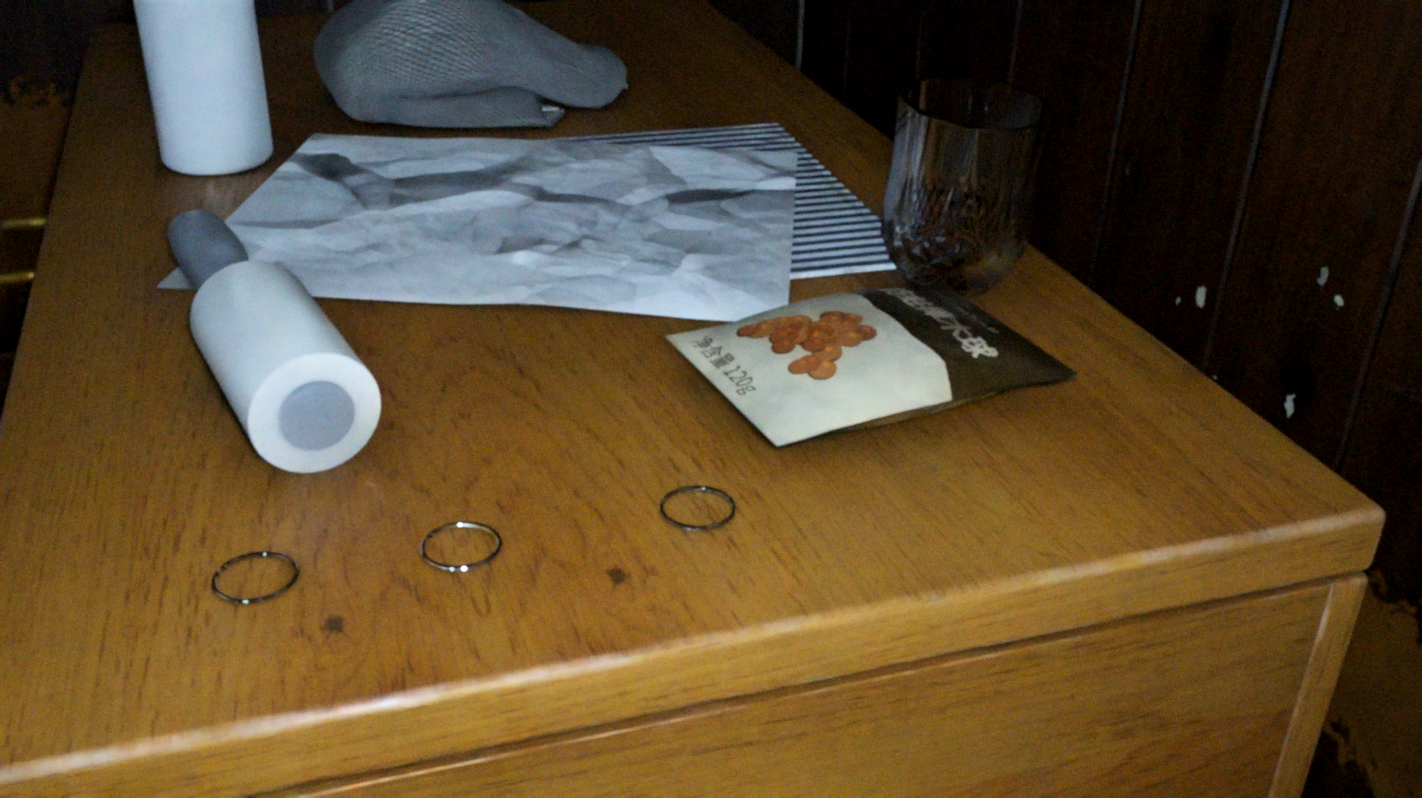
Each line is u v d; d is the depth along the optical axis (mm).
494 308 685
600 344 653
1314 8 755
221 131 821
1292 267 798
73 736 417
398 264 724
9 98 1250
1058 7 992
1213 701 566
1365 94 729
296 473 549
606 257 732
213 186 821
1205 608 539
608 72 977
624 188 823
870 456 571
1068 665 527
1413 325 718
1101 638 526
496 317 676
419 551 503
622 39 1136
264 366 527
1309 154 773
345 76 902
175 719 425
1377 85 720
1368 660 781
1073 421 600
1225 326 862
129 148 876
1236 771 594
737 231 768
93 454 557
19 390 601
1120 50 928
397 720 439
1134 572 514
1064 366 609
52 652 451
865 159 892
